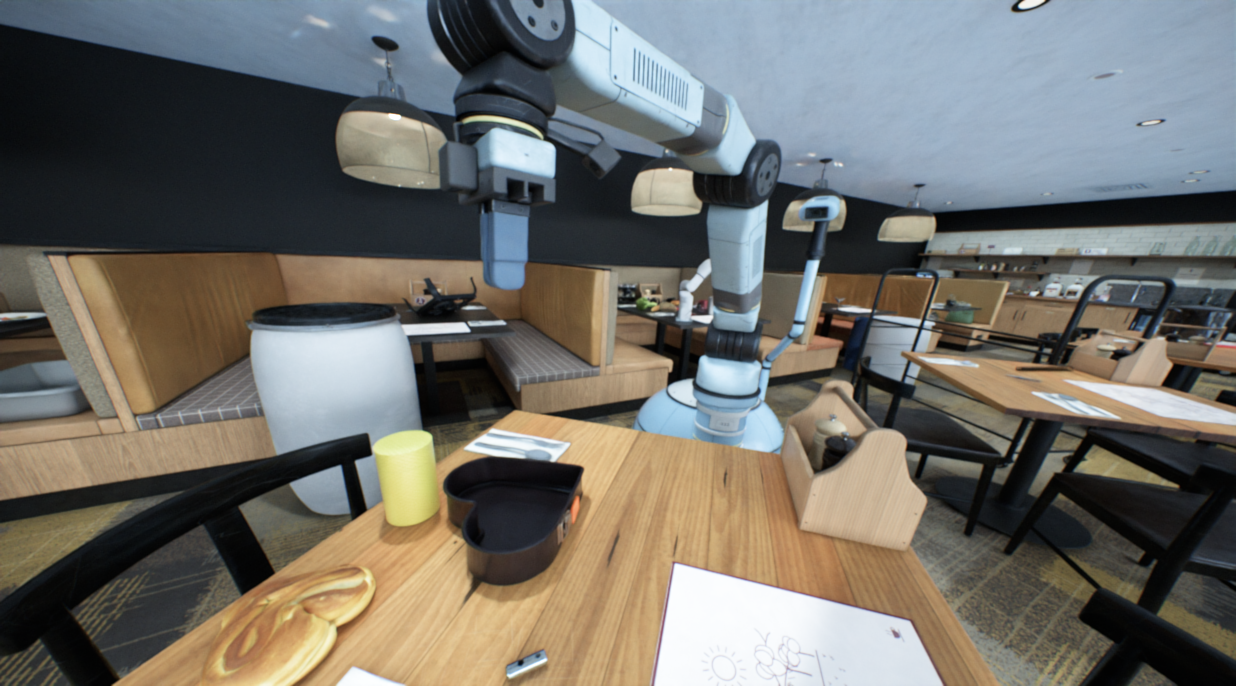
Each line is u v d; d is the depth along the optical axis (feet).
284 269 9.402
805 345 10.700
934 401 9.996
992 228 20.811
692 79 1.301
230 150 8.561
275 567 3.962
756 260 2.394
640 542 1.818
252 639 1.175
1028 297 18.493
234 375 6.207
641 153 13.149
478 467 2.153
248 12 6.099
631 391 8.218
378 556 1.667
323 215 9.689
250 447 5.276
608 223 13.430
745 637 1.371
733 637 1.369
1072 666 3.309
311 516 4.732
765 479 2.401
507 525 1.889
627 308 10.542
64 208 7.734
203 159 8.413
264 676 1.096
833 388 2.430
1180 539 2.983
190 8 6.061
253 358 4.054
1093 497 3.712
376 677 1.185
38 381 5.269
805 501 1.910
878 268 22.370
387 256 10.238
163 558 4.013
